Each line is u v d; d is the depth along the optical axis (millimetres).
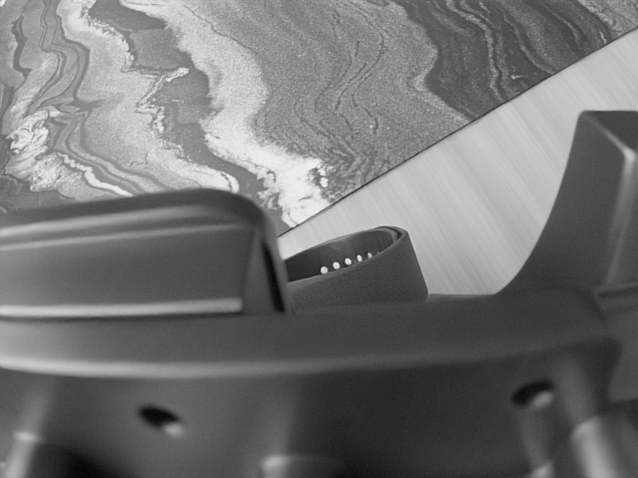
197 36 273
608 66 222
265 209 235
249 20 268
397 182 229
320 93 246
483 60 233
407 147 229
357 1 257
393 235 141
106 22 297
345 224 229
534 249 60
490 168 222
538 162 218
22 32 324
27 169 278
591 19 227
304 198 233
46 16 320
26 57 312
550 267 55
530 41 231
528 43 231
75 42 300
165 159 255
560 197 50
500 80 228
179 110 261
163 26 282
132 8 294
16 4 340
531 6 236
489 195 219
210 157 249
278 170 239
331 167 234
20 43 320
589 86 221
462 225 218
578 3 231
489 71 231
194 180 248
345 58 248
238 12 272
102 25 297
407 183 228
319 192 232
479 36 237
